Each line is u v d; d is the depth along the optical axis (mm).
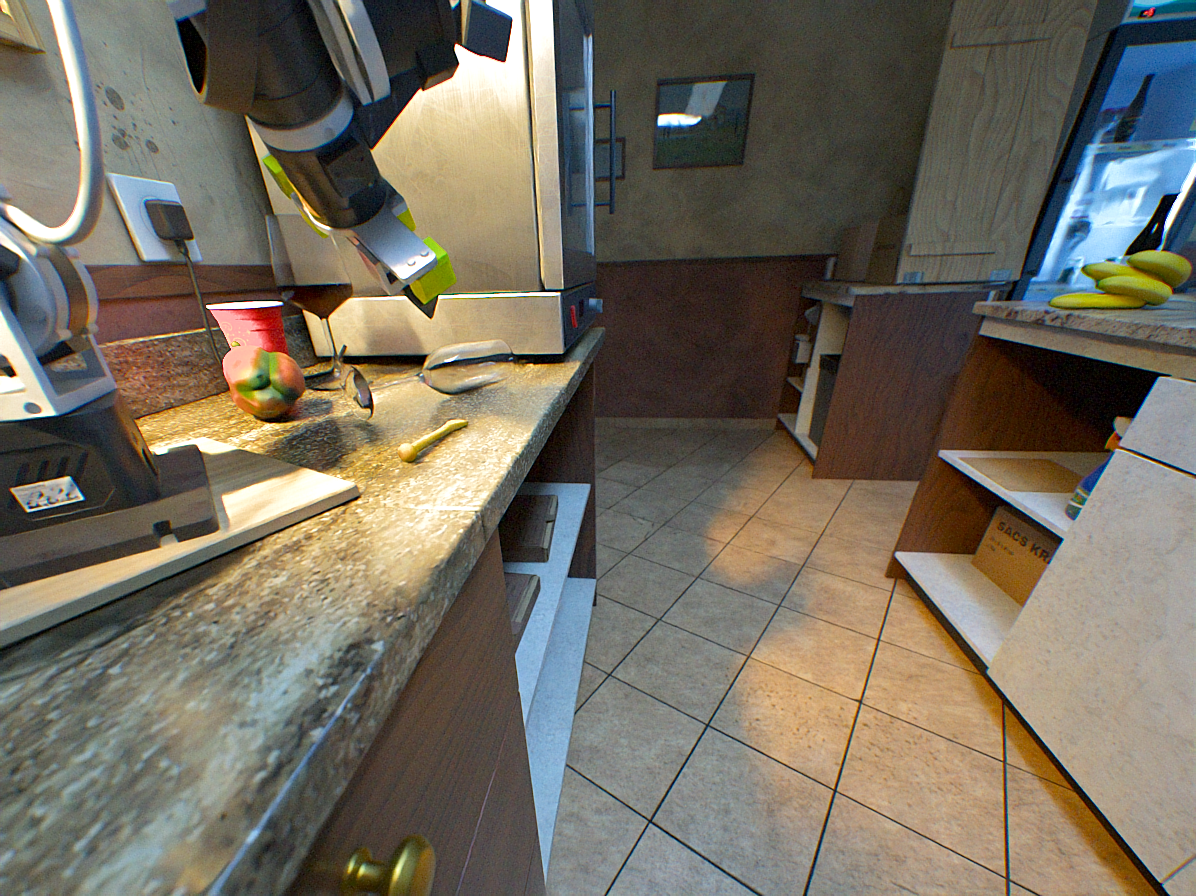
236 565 262
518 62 574
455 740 312
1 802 146
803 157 2559
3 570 226
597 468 2780
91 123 191
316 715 171
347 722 175
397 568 254
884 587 1702
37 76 463
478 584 345
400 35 244
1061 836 963
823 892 891
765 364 3110
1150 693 825
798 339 2992
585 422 1323
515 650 796
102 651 204
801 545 1968
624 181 2714
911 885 897
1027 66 1752
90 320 274
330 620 218
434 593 246
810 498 2350
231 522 283
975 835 970
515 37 563
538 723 1098
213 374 637
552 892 904
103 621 221
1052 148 1820
